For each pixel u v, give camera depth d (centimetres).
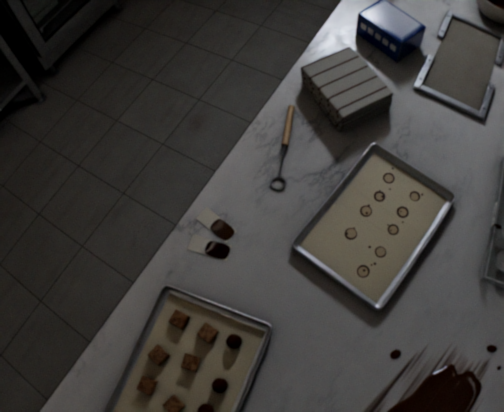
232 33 232.3
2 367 165.2
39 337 169.5
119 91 224.8
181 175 195.0
